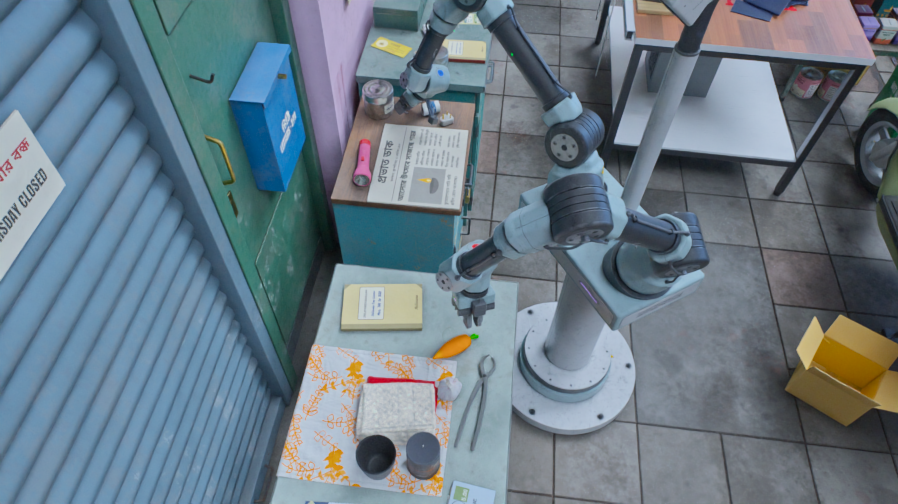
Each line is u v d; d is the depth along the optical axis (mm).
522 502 2111
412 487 1386
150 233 1292
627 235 1226
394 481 1393
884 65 3584
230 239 1600
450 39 2353
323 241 2678
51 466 1057
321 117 2184
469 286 1450
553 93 1633
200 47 1414
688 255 1409
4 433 939
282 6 1798
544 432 2258
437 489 1384
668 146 2824
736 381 2388
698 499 2125
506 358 1580
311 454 1427
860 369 2316
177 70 1246
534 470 2176
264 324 1939
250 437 2035
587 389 2225
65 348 1081
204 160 1404
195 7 1372
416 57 1823
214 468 1790
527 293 2616
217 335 1709
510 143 3156
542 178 3018
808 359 2246
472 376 1549
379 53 2296
